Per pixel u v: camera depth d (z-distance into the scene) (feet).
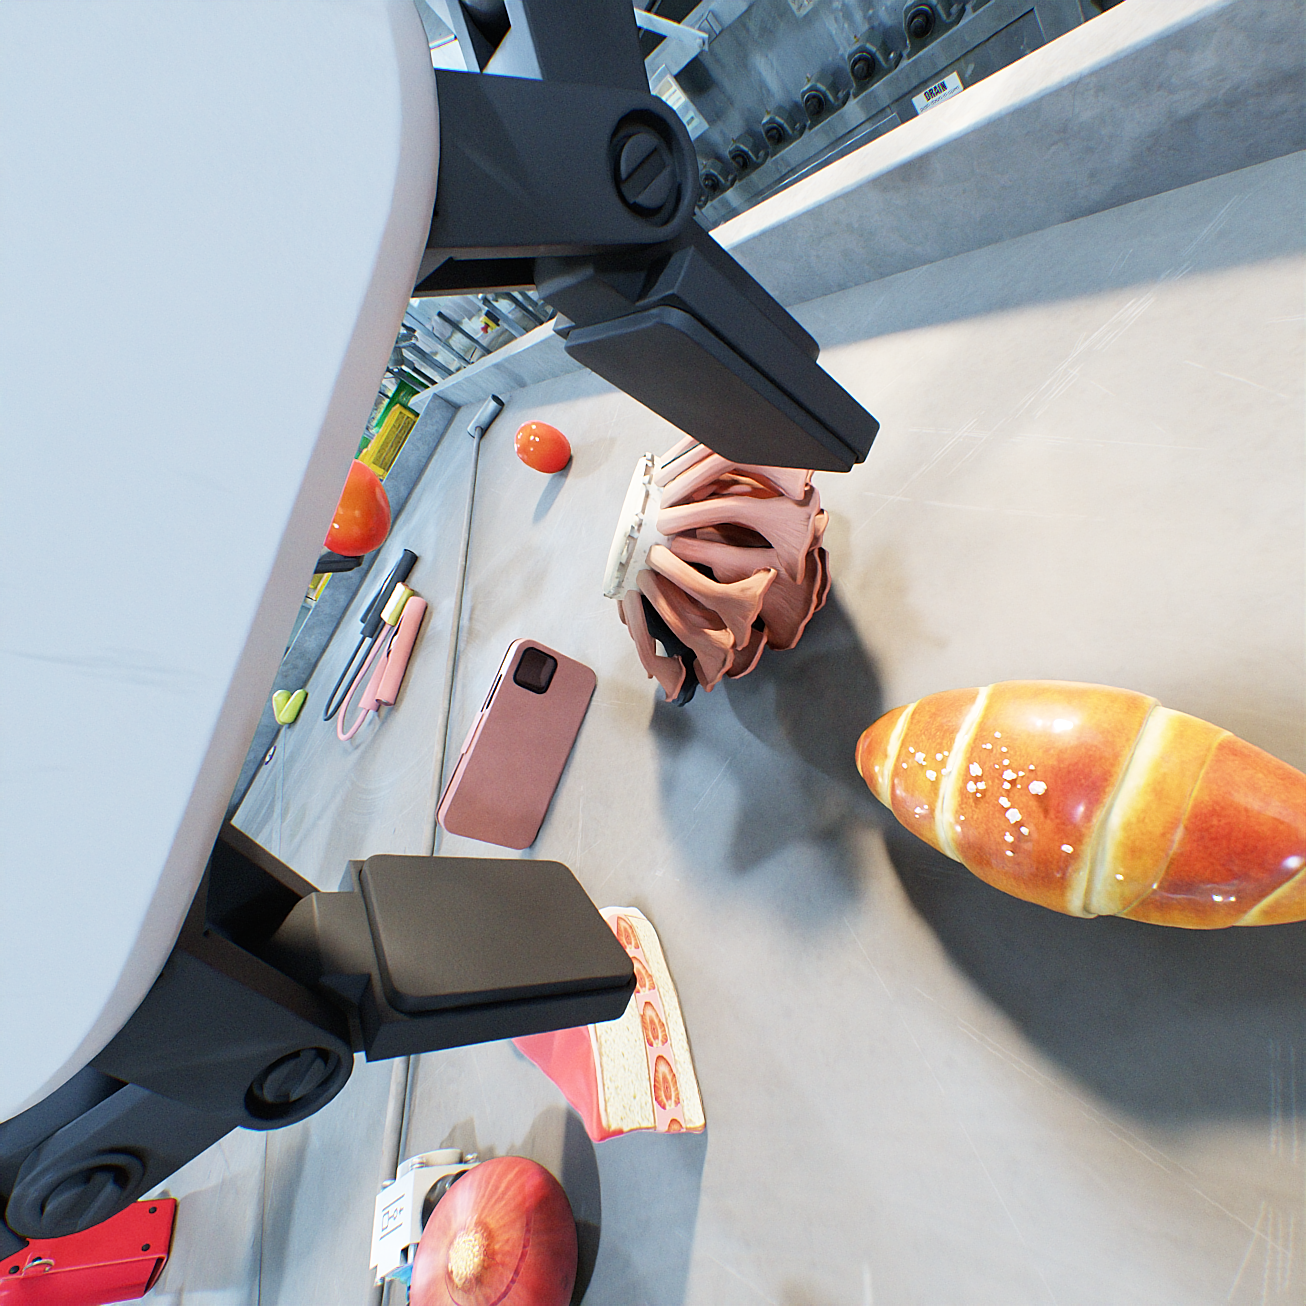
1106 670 0.702
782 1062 0.789
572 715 1.505
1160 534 0.720
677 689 0.970
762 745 1.047
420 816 2.061
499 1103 1.160
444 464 4.733
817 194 1.285
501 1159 0.888
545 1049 0.821
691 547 0.946
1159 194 0.921
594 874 1.238
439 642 2.771
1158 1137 0.521
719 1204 0.773
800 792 0.947
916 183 1.114
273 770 4.640
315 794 3.309
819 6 3.589
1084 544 0.782
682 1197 0.813
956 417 1.034
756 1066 0.813
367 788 2.646
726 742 1.116
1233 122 0.798
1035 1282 0.539
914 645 0.906
